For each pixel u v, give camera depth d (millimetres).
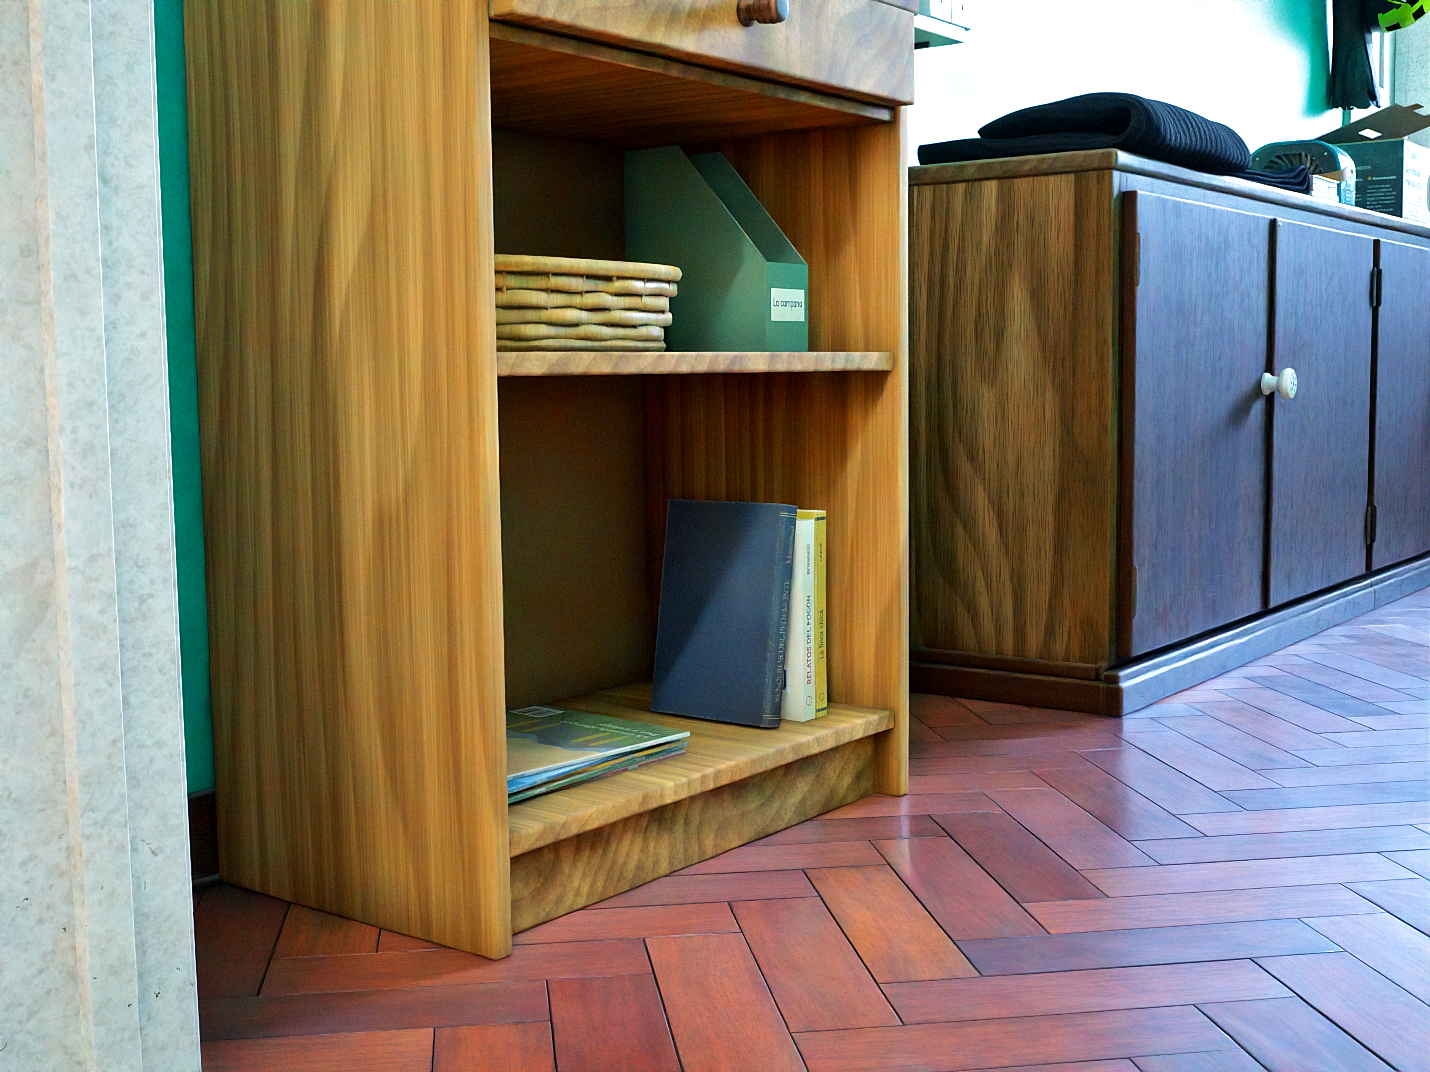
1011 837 1558
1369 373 2889
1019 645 2184
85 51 868
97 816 897
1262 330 2447
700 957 1249
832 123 1644
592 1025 1121
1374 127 3622
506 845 1247
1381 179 3503
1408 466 3120
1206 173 2278
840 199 1686
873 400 1684
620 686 1846
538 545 1740
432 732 1264
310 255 1300
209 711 1445
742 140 1752
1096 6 2781
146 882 937
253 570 1377
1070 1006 1143
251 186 1336
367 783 1314
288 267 1317
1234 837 1545
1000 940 1277
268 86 1313
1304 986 1171
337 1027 1121
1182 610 2251
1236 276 2351
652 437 1860
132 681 924
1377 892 1377
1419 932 1278
